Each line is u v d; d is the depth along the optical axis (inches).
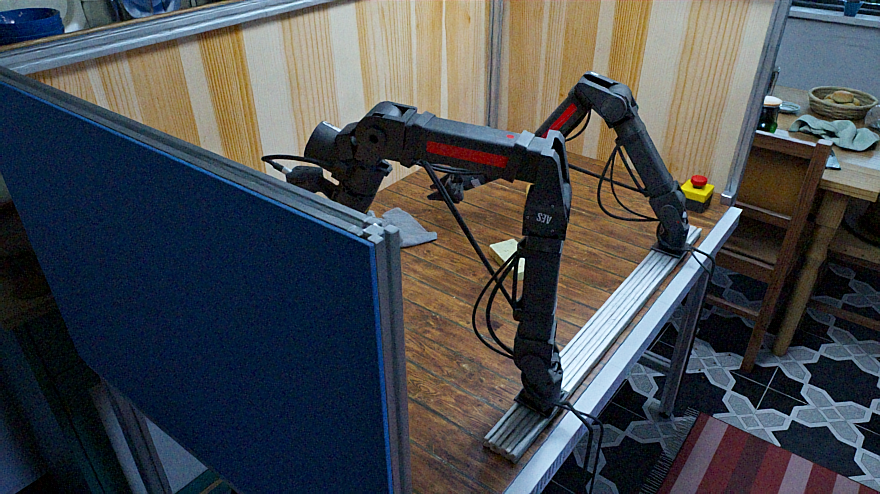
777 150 76.25
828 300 105.73
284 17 51.85
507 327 49.82
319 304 22.46
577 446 80.72
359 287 20.45
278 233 22.05
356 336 21.88
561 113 54.27
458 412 42.48
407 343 48.32
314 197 21.80
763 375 91.13
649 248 59.25
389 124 33.26
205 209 24.60
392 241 20.01
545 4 71.05
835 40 109.60
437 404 43.09
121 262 32.90
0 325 47.19
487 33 75.74
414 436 40.80
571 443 41.72
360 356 22.30
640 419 84.39
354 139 35.28
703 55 63.14
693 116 66.41
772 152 77.87
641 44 66.44
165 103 46.08
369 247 19.19
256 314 25.89
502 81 79.04
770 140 76.28
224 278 26.25
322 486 29.57
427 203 66.84
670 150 69.58
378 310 20.66
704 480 76.06
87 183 30.97
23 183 37.16
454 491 37.34
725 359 93.97
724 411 85.47
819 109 93.99
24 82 32.80
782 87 105.37
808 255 84.94
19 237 55.68
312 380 25.41
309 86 56.40
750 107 61.48
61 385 53.02
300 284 22.66
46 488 73.55
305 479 30.48
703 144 67.05
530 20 73.04
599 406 44.27
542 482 39.03
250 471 34.89
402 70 65.69
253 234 23.16
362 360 22.34
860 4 104.67
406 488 26.73
